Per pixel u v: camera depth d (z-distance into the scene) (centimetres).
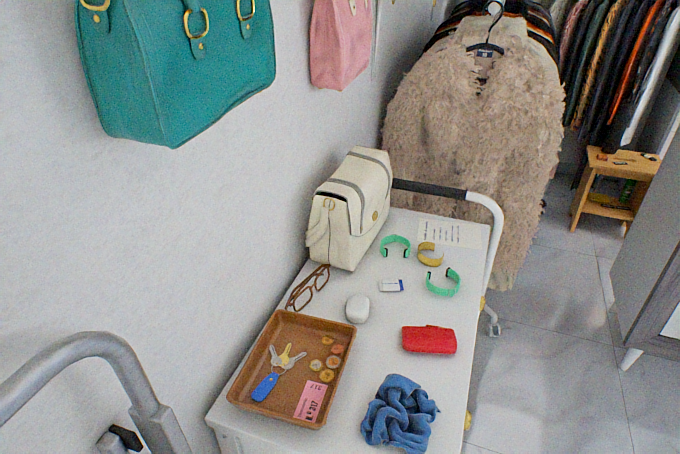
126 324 48.9
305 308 85.6
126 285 47.7
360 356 76.2
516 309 194.4
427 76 125.4
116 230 44.8
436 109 126.8
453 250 100.6
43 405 40.6
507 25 127.6
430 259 94.7
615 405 156.3
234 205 66.0
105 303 45.3
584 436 146.9
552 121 124.9
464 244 102.3
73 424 44.5
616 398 158.5
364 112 123.6
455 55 122.3
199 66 39.8
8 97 32.4
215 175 59.7
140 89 35.2
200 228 58.8
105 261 44.2
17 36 32.2
